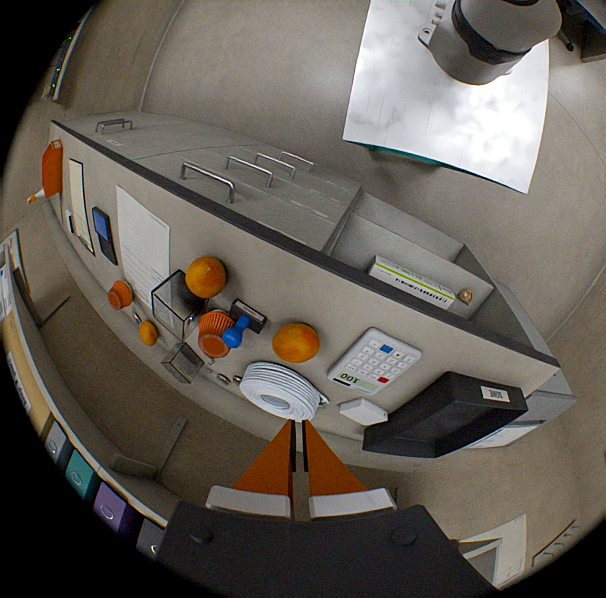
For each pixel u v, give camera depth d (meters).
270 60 0.817
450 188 1.032
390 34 0.254
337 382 0.357
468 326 0.305
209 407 0.442
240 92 0.908
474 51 0.180
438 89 0.293
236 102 0.936
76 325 0.297
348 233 0.681
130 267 0.351
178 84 0.861
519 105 0.271
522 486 0.420
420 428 0.461
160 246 0.303
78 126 0.268
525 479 0.455
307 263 0.277
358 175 1.070
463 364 0.330
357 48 0.766
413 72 0.286
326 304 0.302
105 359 0.327
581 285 1.127
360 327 0.314
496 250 1.137
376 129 0.343
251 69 0.842
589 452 0.407
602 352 0.783
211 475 0.292
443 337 0.305
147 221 0.284
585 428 0.583
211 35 0.704
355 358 0.323
